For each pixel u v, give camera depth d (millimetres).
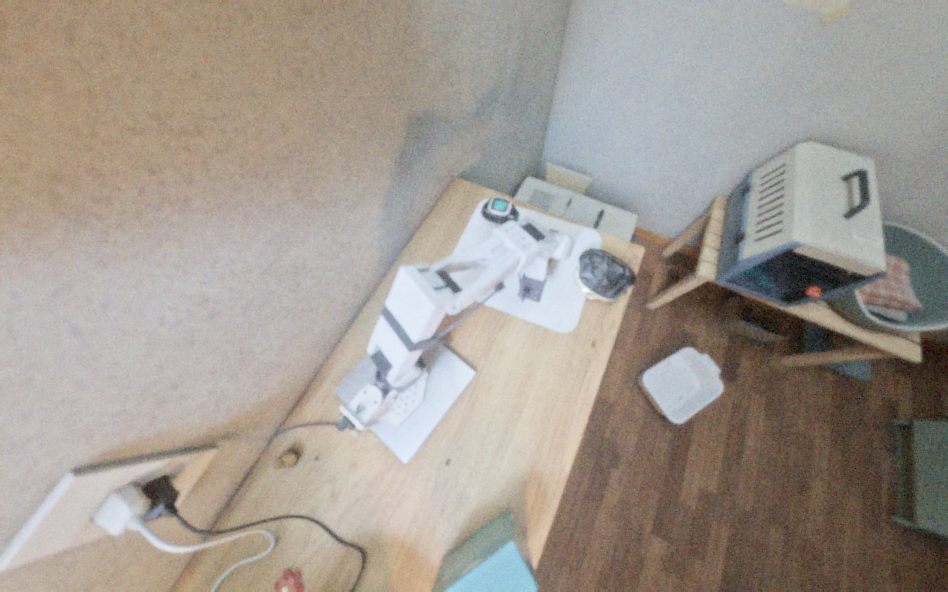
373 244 423
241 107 205
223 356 275
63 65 129
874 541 931
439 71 391
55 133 136
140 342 207
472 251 276
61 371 173
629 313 1274
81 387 185
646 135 976
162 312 213
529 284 364
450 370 410
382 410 348
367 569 333
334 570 333
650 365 1184
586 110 997
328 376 422
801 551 930
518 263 285
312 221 306
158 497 243
